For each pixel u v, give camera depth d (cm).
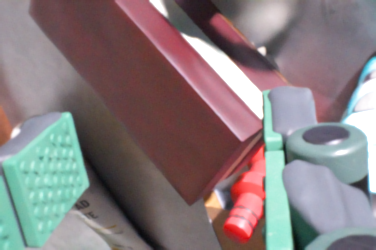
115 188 37.8
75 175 15.1
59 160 14.2
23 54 33.2
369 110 17.7
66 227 45.3
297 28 22.8
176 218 36.4
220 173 20.1
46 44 31.5
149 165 34.1
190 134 19.6
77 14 21.8
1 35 33.0
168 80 19.2
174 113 19.8
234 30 21.1
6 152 12.5
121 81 21.4
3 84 36.3
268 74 20.2
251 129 18.3
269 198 8.5
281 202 8.4
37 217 12.8
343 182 9.7
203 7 21.2
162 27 19.6
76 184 15.1
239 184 26.0
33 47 32.2
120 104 22.2
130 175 35.8
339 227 7.7
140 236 38.8
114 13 19.8
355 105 18.6
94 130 34.6
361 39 21.7
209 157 19.4
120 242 39.5
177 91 19.1
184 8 20.7
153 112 20.7
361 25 21.3
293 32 23.0
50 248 49.7
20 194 12.4
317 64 23.5
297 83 24.6
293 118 11.5
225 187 31.8
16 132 33.8
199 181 20.5
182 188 21.5
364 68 21.2
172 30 19.7
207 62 19.4
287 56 23.9
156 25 19.5
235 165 21.9
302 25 22.6
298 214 8.2
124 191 37.4
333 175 9.4
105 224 37.5
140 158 34.1
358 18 21.2
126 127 22.6
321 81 23.9
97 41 21.5
